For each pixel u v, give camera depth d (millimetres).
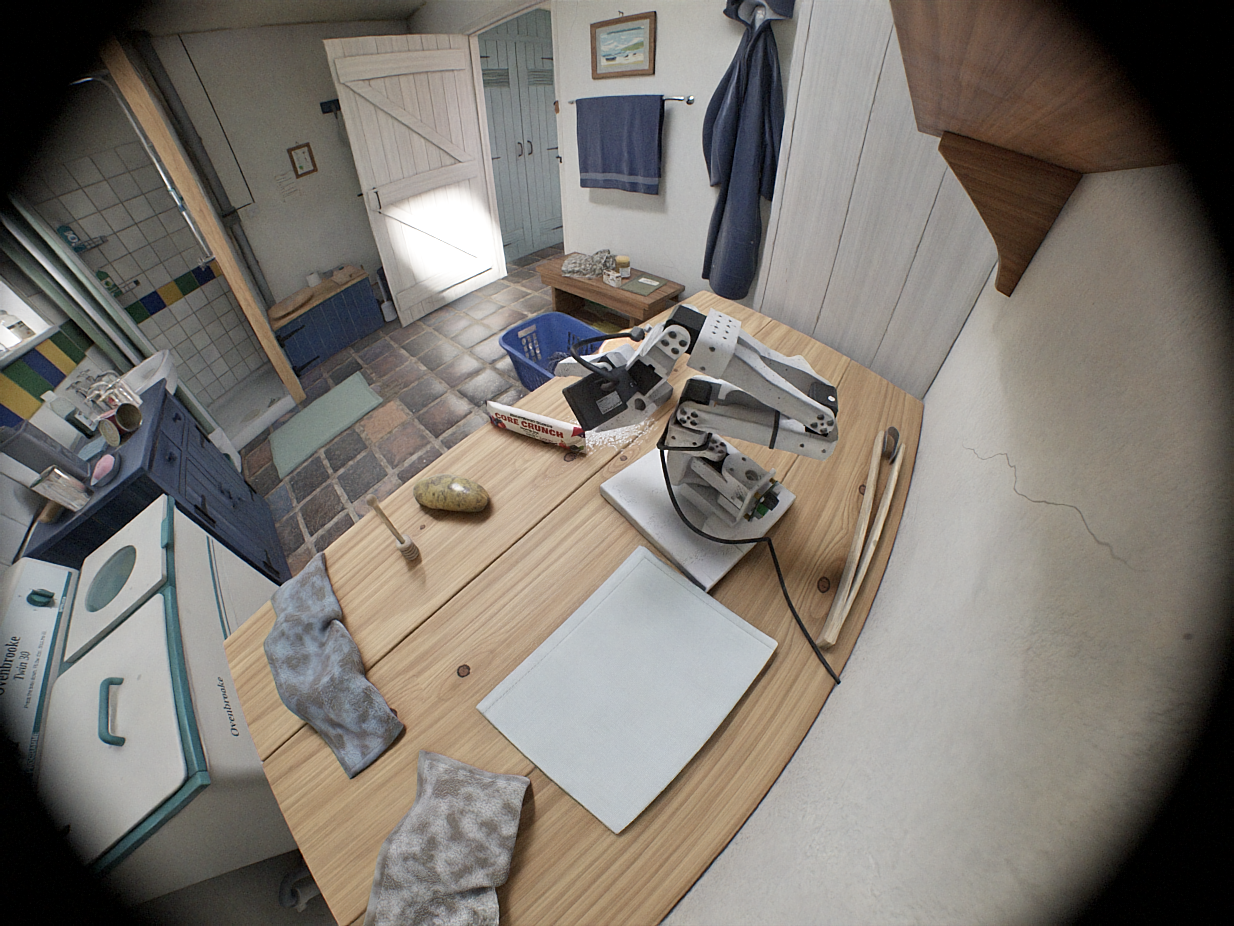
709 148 1152
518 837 223
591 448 507
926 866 75
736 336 280
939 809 90
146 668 321
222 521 877
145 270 1190
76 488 432
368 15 1211
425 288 2372
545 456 500
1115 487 88
